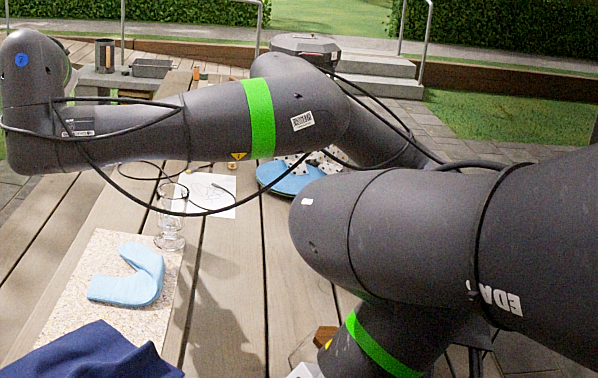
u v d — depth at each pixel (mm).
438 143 3197
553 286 129
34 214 1686
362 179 328
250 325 769
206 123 636
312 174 1290
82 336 748
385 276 264
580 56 5064
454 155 2963
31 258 1431
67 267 953
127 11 7216
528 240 150
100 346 730
